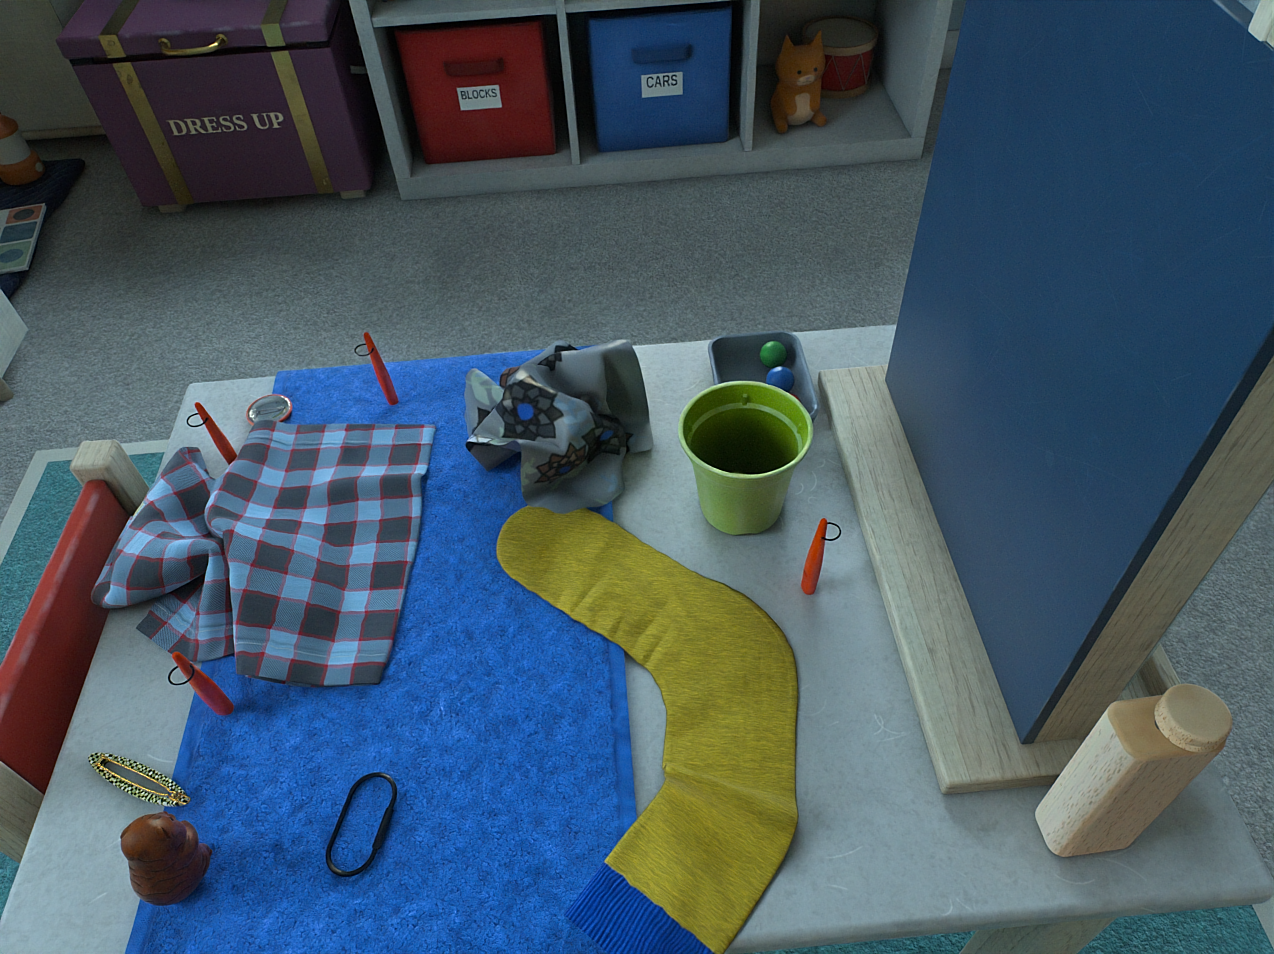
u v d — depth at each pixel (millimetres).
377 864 544
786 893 528
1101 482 443
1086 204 435
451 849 548
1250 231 328
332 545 693
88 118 2093
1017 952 714
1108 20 404
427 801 568
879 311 1636
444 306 1694
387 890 534
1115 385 423
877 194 1876
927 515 682
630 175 1928
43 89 2039
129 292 1759
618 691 611
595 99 1841
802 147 1913
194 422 800
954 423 626
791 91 1908
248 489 719
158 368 1613
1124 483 423
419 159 1940
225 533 653
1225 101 335
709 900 523
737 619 646
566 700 609
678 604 656
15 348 1594
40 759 629
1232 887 522
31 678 625
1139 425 407
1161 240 380
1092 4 416
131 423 1525
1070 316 458
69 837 567
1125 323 411
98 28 1663
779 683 612
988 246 547
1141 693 583
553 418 706
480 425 731
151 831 500
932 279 644
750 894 527
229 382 831
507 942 513
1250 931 959
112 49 1657
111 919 534
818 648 631
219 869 546
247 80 1723
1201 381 362
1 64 1994
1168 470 388
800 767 577
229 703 607
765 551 686
